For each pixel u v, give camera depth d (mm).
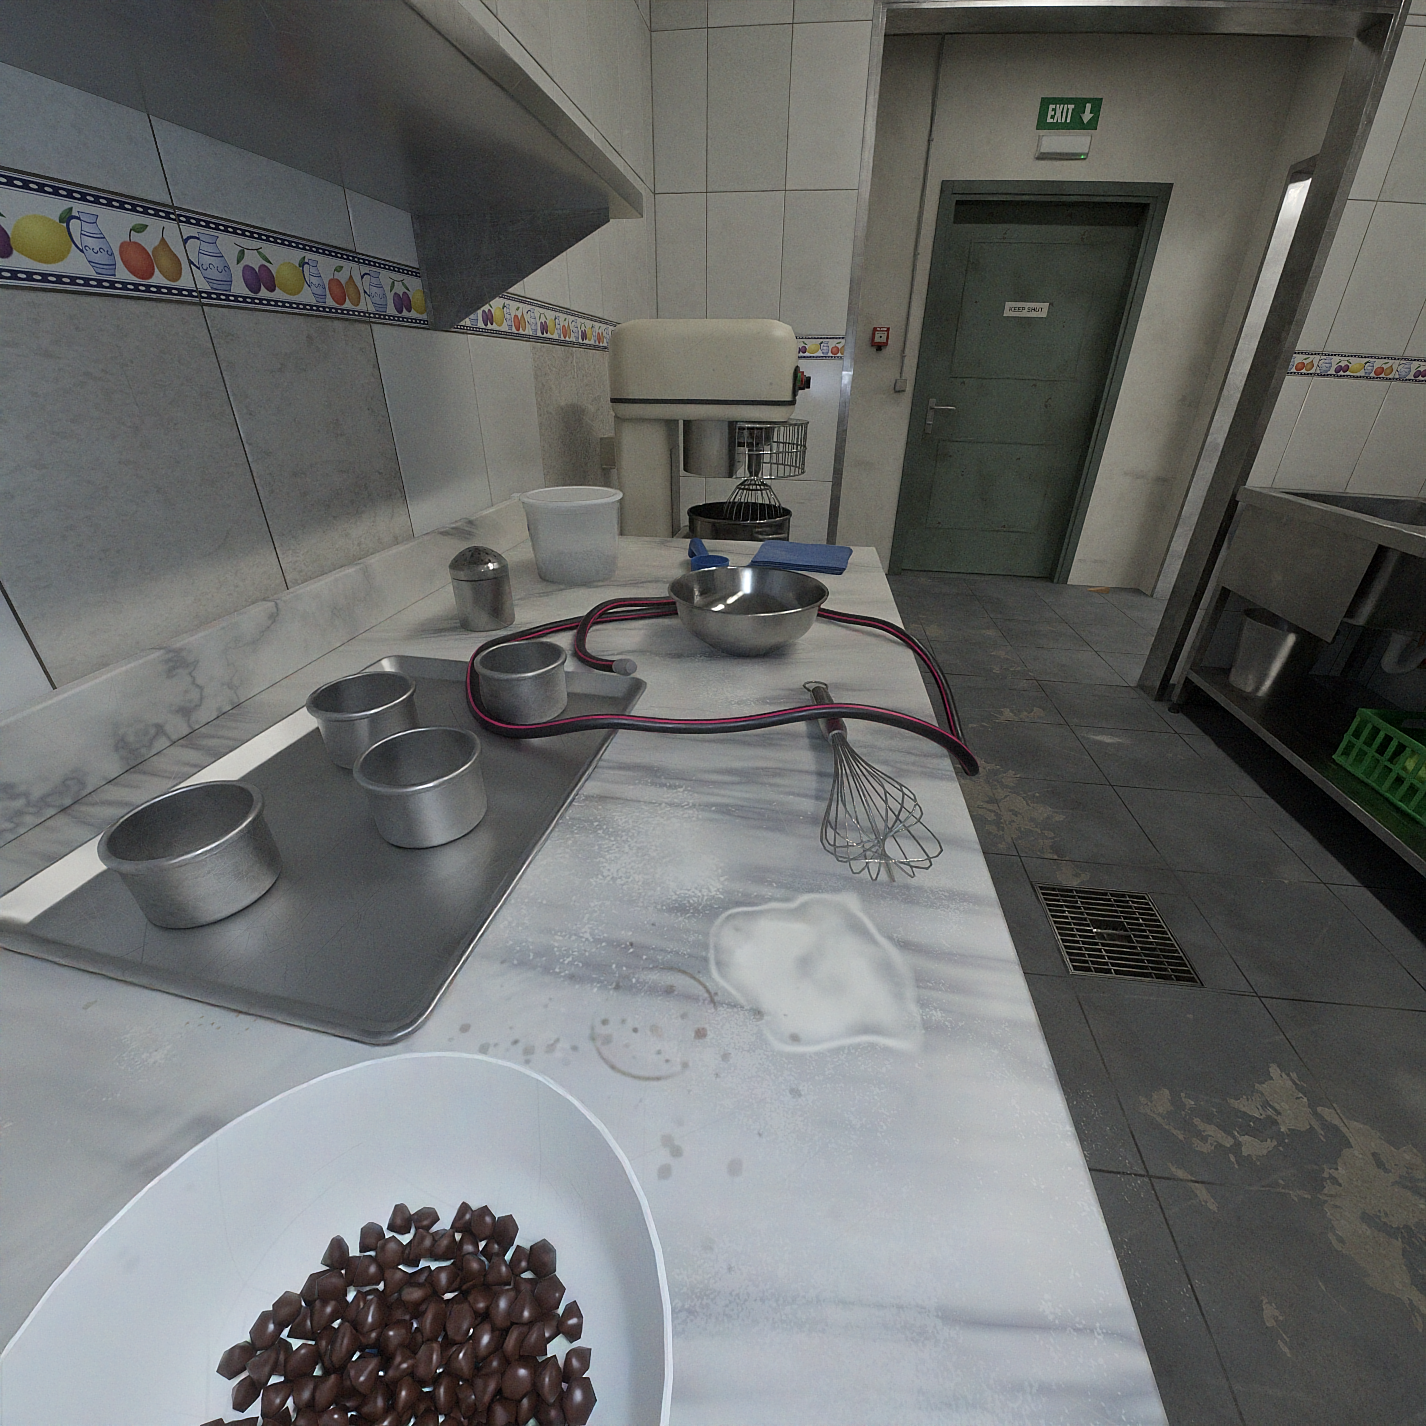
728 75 1810
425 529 931
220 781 386
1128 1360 196
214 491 584
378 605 792
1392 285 1802
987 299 3460
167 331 522
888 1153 255
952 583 4016
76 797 456
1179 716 2447
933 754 532
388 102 479
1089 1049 1211
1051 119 2962
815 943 353
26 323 419
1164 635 2512
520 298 1159
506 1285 198
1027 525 4012
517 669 607
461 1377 178
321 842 419
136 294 493
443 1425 168
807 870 406
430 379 908
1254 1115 1090
